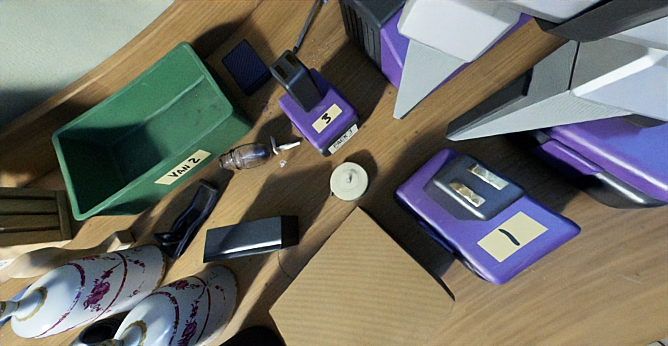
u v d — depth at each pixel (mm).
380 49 247
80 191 325
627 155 164
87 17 333
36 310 248
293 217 258
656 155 161
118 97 356
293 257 259
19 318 249
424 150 244
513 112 76
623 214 193
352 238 185
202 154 318
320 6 350
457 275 208
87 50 353
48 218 370
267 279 263
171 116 386
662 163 159
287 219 242
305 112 252
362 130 275
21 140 379
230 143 330
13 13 312
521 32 248
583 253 192
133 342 206
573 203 200
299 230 266
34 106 374
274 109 331
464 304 202
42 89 364
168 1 354
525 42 244
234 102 332
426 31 56
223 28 386
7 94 356
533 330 189
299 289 188
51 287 254
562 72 69
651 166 160
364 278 174
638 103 61
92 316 266
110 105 360
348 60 310
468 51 57
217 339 264
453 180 138
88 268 264
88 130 373
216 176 331
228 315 258
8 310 238
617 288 185
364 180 245
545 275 194
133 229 346
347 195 247
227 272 274
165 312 215
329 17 340
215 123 289
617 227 192
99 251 319
